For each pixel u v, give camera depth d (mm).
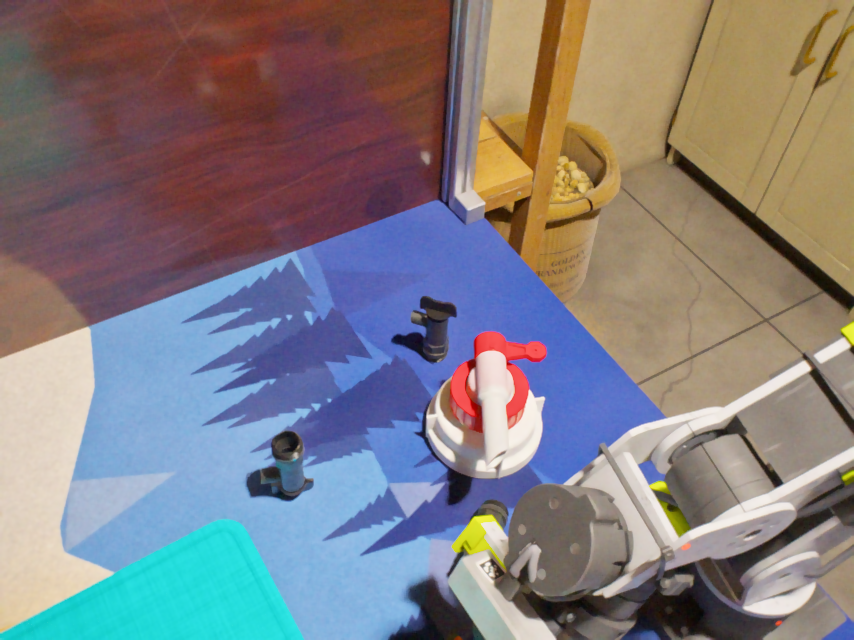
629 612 490
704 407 1723
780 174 1901
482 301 895
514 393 725
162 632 644
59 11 615
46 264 768
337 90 806
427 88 867
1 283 757
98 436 763
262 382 811
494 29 1626
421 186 973
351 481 742
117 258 808
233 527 705
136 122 714
